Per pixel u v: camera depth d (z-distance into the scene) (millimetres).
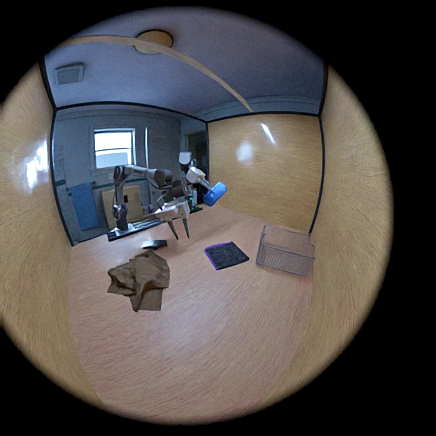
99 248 603
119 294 346
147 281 357
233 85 766
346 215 141
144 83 764
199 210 1146
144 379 81
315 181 484
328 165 311
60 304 188
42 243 238
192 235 742
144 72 569
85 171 1342
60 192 1143
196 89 965
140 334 217
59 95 339
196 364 135
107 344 159
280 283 331
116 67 383
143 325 248
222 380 75
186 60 214
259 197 908
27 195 174
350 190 115
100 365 83
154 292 371
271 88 575
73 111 784
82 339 139
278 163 689
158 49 134
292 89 399
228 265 474
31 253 154
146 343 192
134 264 407
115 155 1941
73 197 1259
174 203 513
